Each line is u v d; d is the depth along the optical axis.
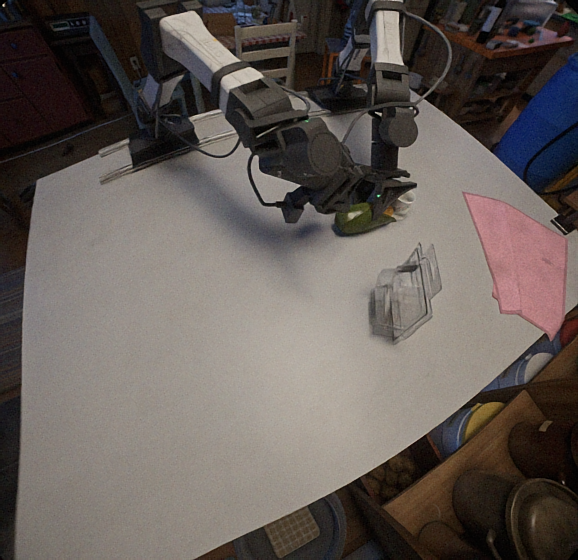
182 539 0.322
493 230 0.614
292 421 0.415
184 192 0.643
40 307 0.490
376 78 0.435
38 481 0.346
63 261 0.546
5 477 0.964
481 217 0.634
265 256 0.559
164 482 0.359
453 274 0.550
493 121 2.540
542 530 0.430
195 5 0.323
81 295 0.508
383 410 0.423
